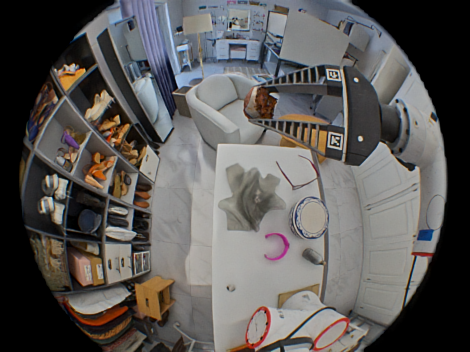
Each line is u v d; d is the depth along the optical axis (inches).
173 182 58.63
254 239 15.51
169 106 66.64
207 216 53.64
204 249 48.62
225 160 19.38
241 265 14.27
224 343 8.92
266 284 13.25
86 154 25.84
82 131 18.13
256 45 88.10
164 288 33.51
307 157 20.07
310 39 38.35
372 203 45.17
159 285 33.85
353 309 29.21
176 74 98.98
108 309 12.70
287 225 16.15
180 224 51.93
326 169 63.24
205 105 41.57
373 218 42.87
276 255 14.72
